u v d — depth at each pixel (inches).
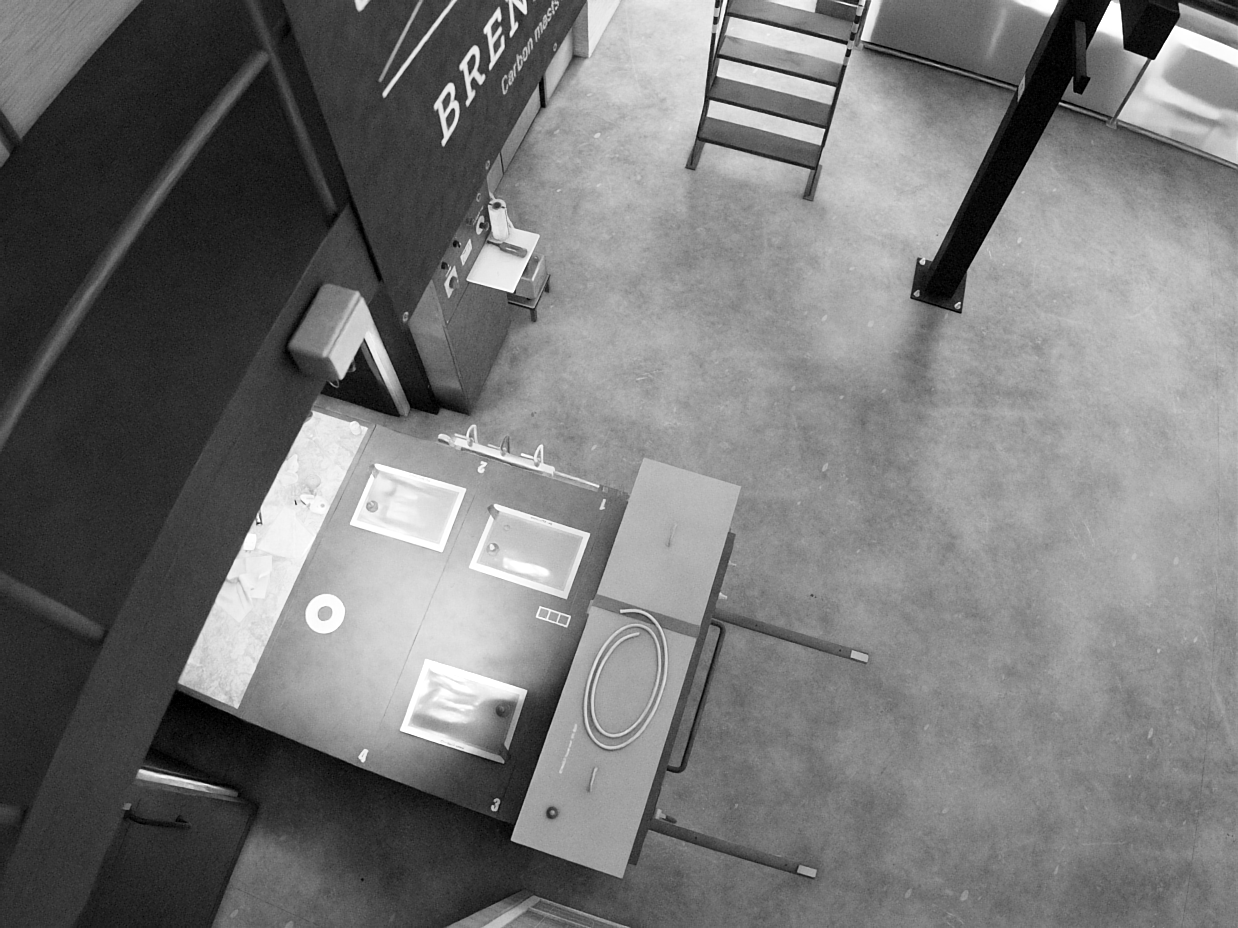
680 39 245.89
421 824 155.11
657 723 124.34
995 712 164.68
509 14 78.48
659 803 157.52
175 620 55.27
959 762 160.59
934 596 174.93
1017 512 183.02
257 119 70.45
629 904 149.71
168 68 73.85
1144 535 180.86
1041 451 189.41
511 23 79.71
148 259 63.97
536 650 144.43
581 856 116.29
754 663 168.96
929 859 152.86
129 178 67.78
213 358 60.06
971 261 192.35
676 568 134.38
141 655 52.15
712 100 212.83
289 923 146.47
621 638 129.23
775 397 194.23
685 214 216.39
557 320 202.25
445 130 73.63
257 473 61.18
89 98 72.47
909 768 160.22
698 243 212.46
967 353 200.15
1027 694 166.14
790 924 148.19
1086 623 172.37
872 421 192.00
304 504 153.45
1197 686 166.17
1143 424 192.89
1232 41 127.77
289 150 68.76
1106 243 216.32
